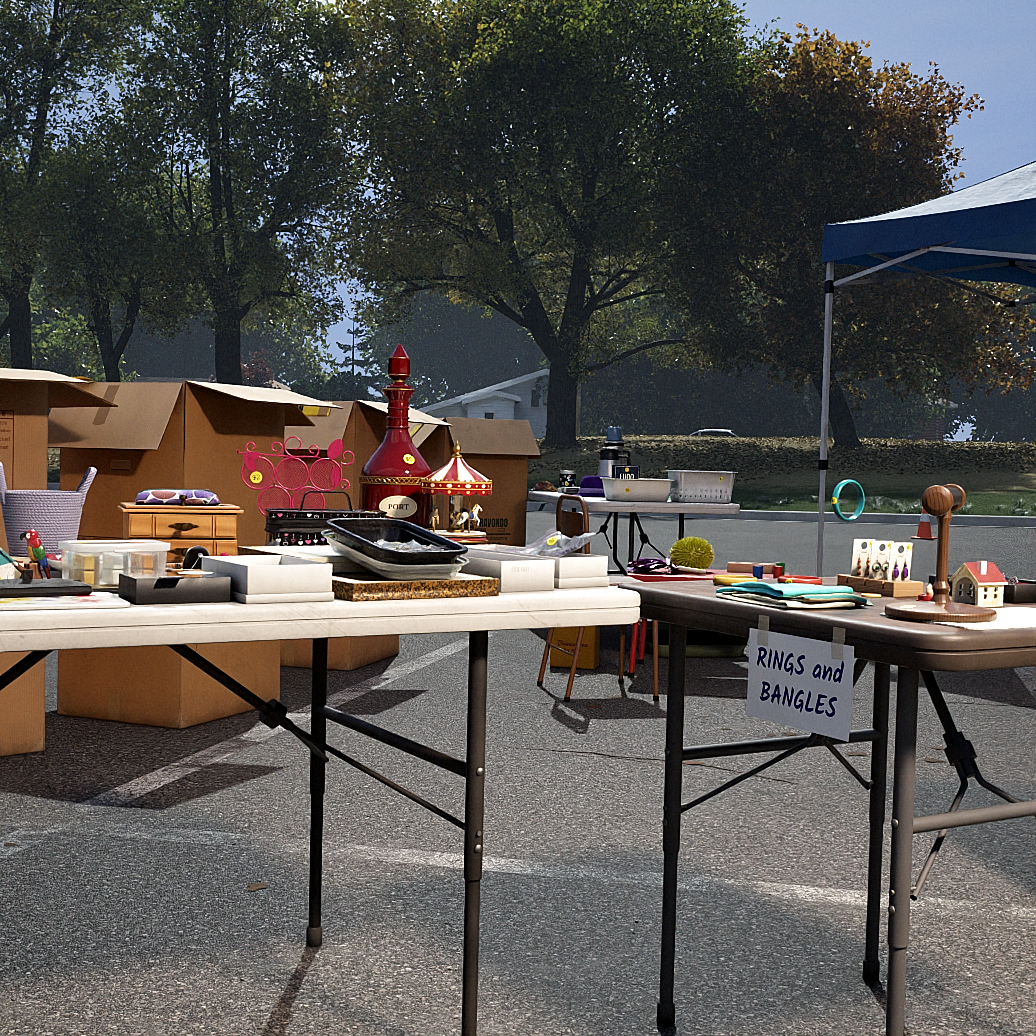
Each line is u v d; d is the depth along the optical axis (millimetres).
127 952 2749
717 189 35189
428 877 3285
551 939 2885
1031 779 4483
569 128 34807
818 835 3744
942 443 36260
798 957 2817
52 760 4396
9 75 41261
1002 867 3488
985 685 6389
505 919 3002
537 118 33792
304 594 2050
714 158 35317
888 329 33791
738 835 3723
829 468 30912
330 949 2795
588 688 6025
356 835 3628
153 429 4816
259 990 2574
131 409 4896
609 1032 2426
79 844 3482
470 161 34409
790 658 2089
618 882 3284
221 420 5064
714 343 34182
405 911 3038
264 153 37470
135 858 3376
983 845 3687
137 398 4912
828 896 3219
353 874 3293
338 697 5648
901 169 34564
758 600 2204
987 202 7684
